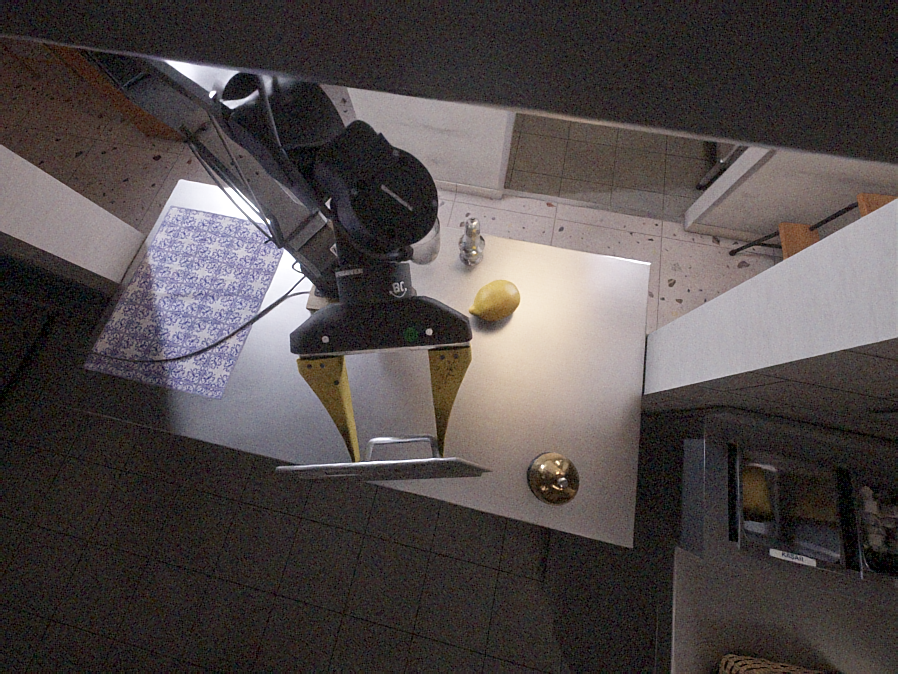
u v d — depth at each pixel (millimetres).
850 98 108
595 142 1998
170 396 609
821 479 563
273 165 224
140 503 1464
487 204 1885
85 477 1501
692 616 561
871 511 556
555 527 533
